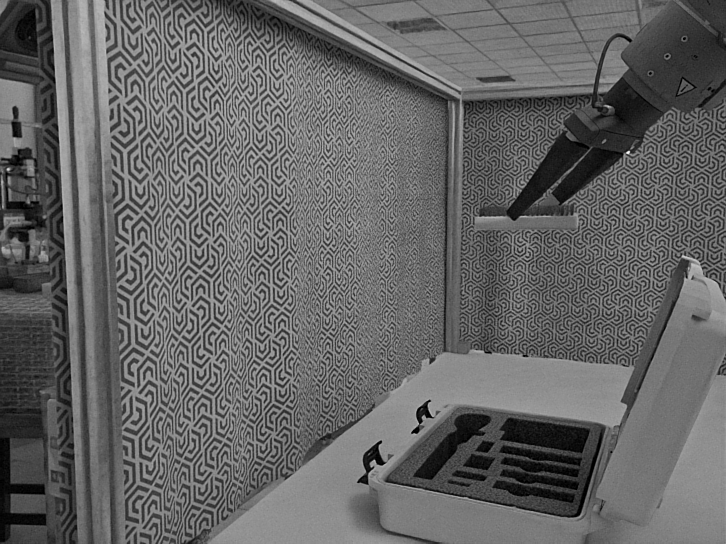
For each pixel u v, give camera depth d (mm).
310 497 930
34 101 6134
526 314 1739
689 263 918
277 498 927
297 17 902
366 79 1235
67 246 588
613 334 1650
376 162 1315
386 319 1399
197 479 821
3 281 2810
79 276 593
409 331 1537
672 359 663
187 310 785
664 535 834
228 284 847
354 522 860
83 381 603
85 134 568
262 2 848
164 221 730
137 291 686
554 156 752
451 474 848
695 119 1539
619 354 1651
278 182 948
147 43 688
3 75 3233
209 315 816
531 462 893
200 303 802
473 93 1685
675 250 1589
